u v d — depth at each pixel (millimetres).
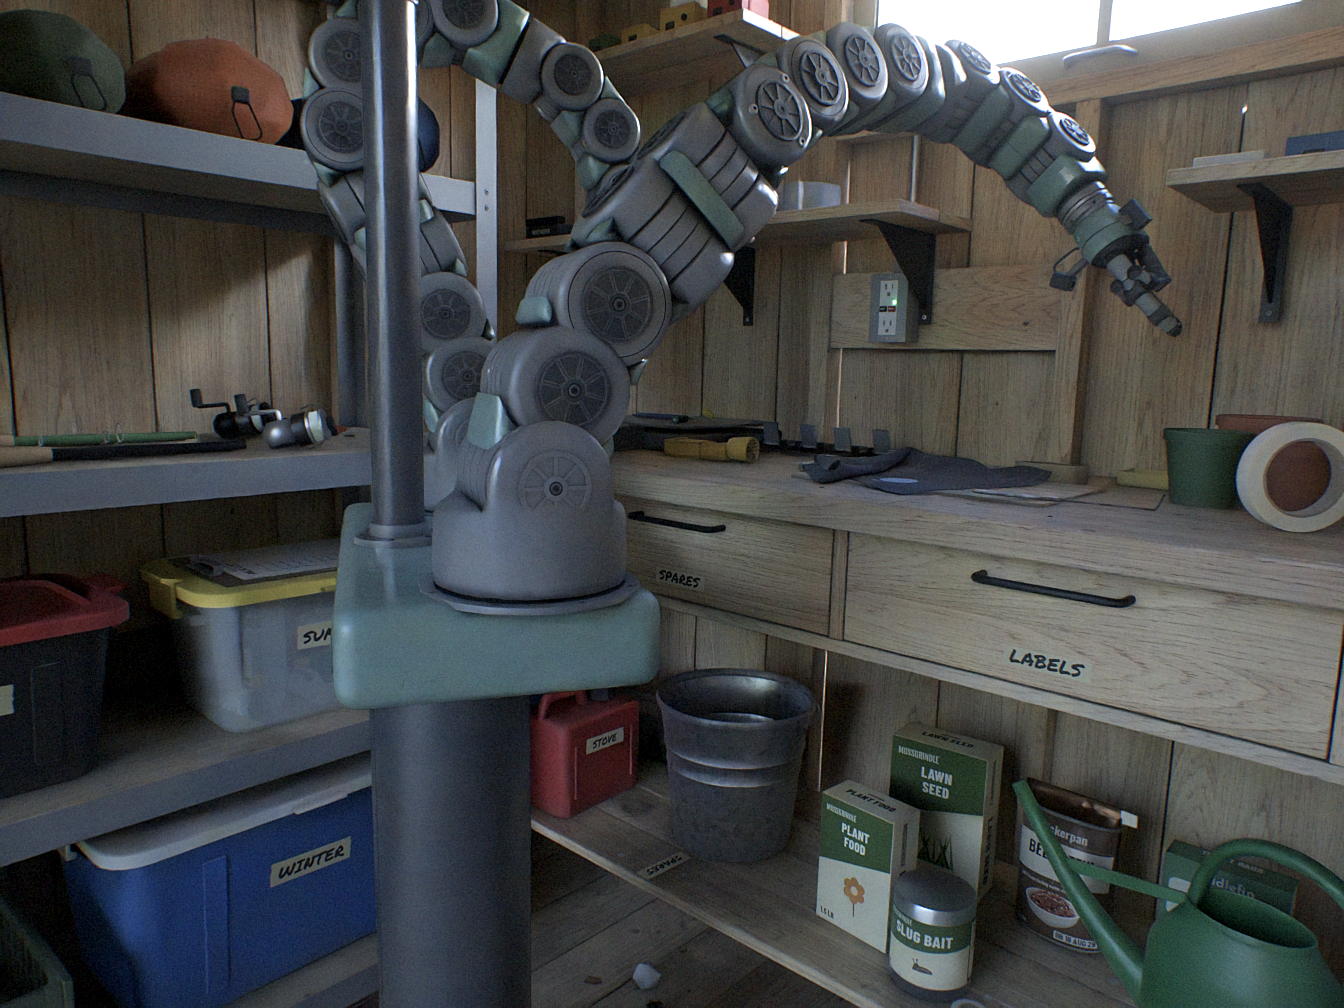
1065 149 1051
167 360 1582
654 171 746
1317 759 860
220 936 1326
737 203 790
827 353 1762
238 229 1642
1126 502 1150
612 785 1780
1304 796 1347
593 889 1888
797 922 1402
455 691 722
